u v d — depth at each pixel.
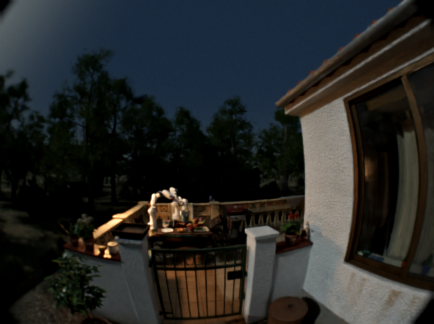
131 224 1.268
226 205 3.835
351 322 0.445
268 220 4.344
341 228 0.989
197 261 2.731
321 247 1.172
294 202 4.443
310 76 1.094
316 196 1.360
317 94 1.183
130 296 0.975
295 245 1.309
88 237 1.058
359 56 0.639
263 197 6.682
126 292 0.985
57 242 2.387
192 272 2.317
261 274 1.190
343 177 1.044
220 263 2.655
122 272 1.013
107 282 0.964
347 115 0.985
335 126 1.126
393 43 0.319
